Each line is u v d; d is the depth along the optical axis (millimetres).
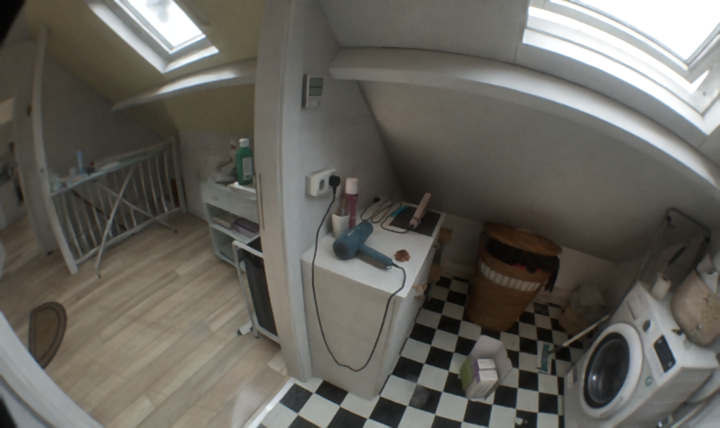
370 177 1333
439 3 485
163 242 2090
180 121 1982
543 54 494
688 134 332
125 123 2164
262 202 764
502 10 431
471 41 570
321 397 1127
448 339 1567
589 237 1398
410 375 1307
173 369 1024
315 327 1038
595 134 643
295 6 494
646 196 719
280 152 672
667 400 349
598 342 908
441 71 627
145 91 1376
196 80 1027
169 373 990
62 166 1387
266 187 733
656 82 350
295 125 681
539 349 1427
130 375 850
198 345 1235
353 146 1069
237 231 1784
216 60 953
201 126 1968
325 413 1045
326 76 751
